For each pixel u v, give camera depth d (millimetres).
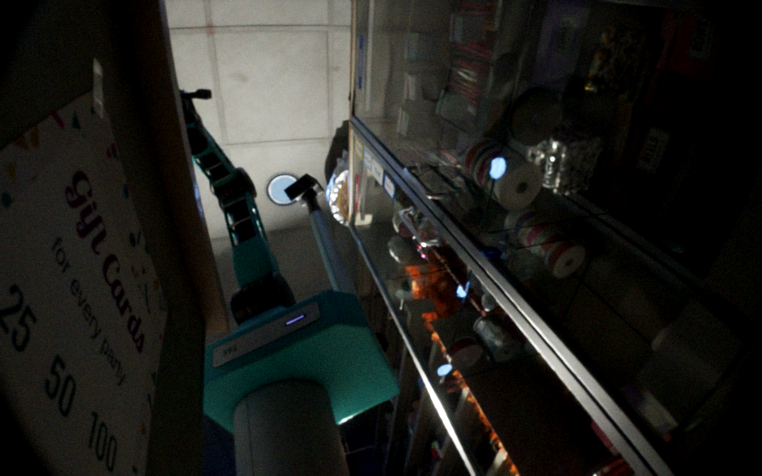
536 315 460
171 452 272
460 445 717
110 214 232
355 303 609
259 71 1824
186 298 425
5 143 124
